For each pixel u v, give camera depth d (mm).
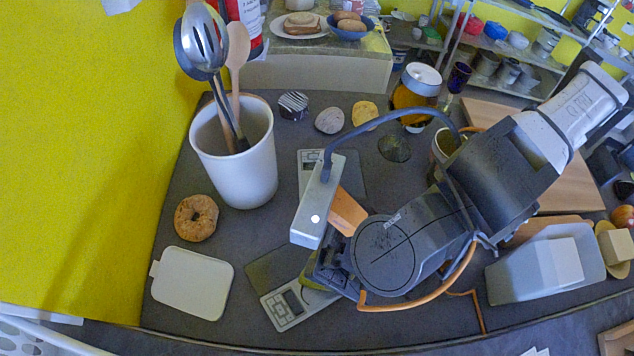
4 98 137
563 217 426
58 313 197
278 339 365
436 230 147
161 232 444
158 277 398
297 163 531
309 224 216
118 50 295
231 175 376
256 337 365
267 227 461
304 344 363
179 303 380
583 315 275
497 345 269
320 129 563
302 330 375
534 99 2031
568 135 160
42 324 244
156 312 369
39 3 147
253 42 599
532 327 276
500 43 1677
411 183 516
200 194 464
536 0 1559
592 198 479
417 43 1754
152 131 430
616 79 1987
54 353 222
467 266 429
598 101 162
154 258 418
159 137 458
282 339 366
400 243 160
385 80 860
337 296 390
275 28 791
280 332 371
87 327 257
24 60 149
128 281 351
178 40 258
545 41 1638
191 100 588
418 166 538
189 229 422
